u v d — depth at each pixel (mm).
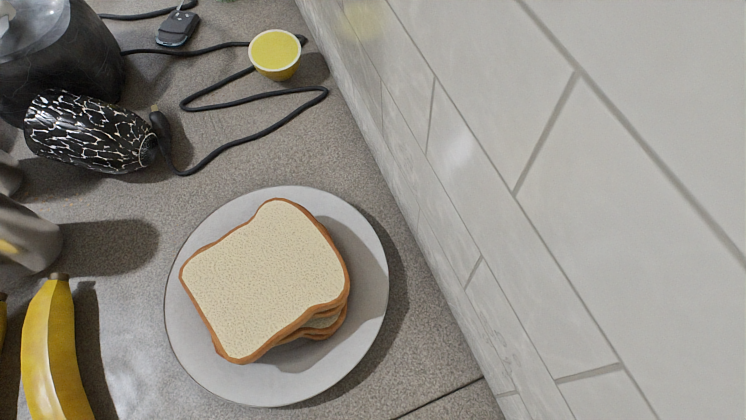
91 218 445
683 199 104
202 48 548
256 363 363
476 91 183
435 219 323
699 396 124
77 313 401
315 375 353
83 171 472
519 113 158
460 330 381
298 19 565
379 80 325
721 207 95
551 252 174
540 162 157
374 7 270
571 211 150
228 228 417
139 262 422
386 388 363
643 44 98
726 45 81
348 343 364
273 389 350
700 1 83
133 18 572
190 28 552
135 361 380
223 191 454
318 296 336
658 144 104
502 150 181
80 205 453
